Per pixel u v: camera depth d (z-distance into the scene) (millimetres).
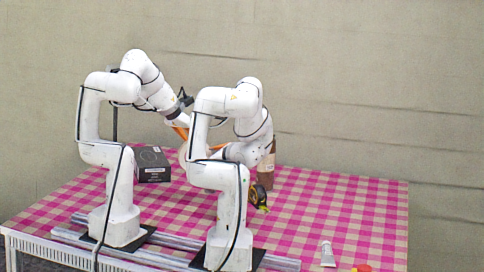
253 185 1988
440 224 2221
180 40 2615
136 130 2735
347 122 2351
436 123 2209
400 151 2273
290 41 2424
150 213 1921
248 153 1707
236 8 2504
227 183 1508
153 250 1669
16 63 2972
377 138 2303
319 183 2179
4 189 3077
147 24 2675
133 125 2741
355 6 2309
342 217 1879
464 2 2139
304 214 1911
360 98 2322
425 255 2250
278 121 2466
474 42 2133
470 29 2132
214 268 1459
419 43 2219
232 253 1480
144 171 2174
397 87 2263
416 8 2214
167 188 2135
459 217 2183
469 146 2156
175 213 1924
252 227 1822
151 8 2657
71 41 2841
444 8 2171
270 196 2066
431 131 2217
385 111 2290
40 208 1928
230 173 1511
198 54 2592
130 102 1664
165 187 2144
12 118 3011
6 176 3068
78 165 2881
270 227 1820
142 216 1897
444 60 2181
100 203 1989
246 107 1555
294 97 2430
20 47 2959
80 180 2188
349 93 2339
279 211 1939
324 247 1629
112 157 1649
